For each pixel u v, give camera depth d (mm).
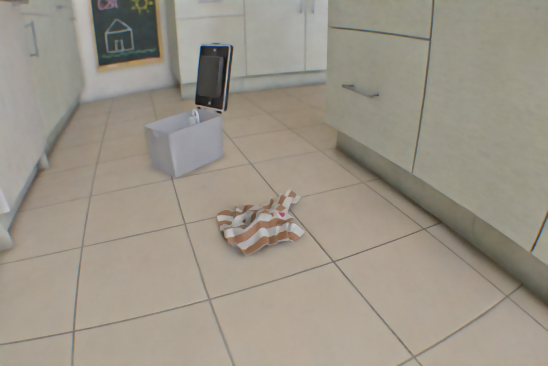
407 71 824
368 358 542
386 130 965
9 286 661
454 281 695
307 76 2471
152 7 2230
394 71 871
